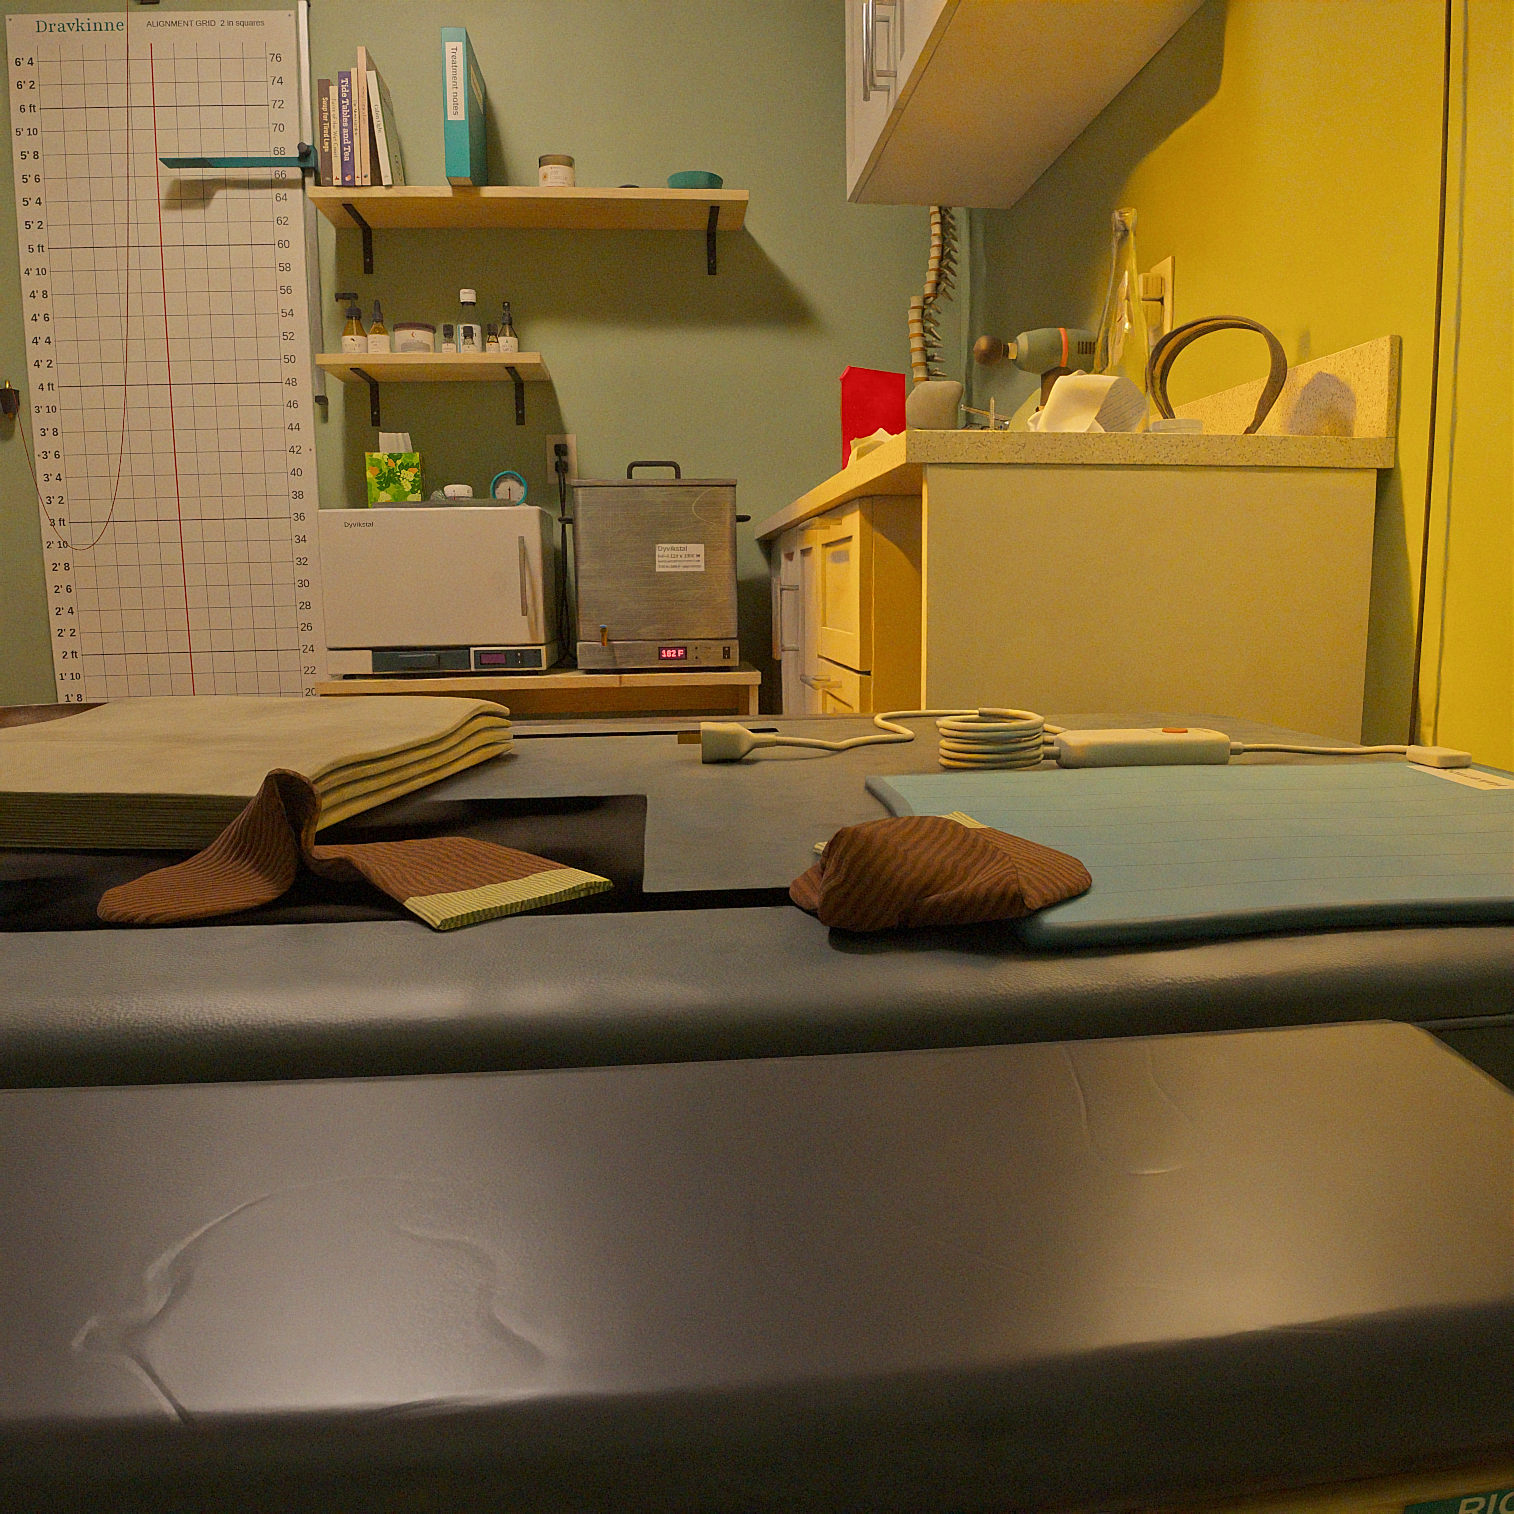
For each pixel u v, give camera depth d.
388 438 2.386
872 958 0.351
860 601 1.414
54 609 2.500
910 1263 0.210
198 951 0.361
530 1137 0.252
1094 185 1.797
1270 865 0.435
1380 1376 0.185
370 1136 0.252
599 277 2.520
